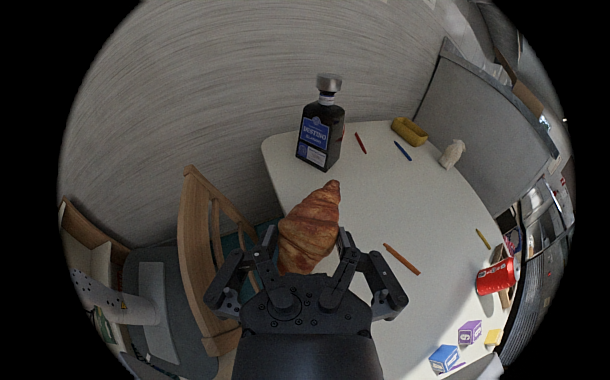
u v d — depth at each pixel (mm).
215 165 398
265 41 208
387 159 367
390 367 109
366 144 394
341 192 288
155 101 170
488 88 231
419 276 201
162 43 87
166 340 148
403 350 126
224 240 668
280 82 306
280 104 355
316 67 307
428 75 434
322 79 184
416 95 517
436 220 272
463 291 175
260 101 323
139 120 167
